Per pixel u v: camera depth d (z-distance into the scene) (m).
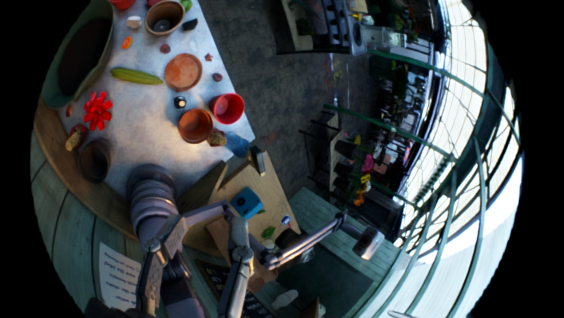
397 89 3.390
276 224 1.135
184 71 0.369
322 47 1.271
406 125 8.981
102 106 0.206
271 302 0.763
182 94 0.406
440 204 2.259
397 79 3.216
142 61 0.260
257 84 1.492
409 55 3.581
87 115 0.173
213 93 0.478
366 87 3.579
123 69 0.213
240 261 0.066
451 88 2.166
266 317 0.499
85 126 0.187
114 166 0.313
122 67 0.220
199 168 0.567
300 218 2.682
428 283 0.512
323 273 1.323
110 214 0.246
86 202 0.162
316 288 1.223
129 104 0.292
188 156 0.514
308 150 2.725
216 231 0.642
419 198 1.837
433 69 0.742
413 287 0.725
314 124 2.299
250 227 0.914
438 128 3.501
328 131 2.323
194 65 0.380
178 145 0.470
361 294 1.011
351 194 2.519
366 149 1.805
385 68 3.046
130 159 0.354
